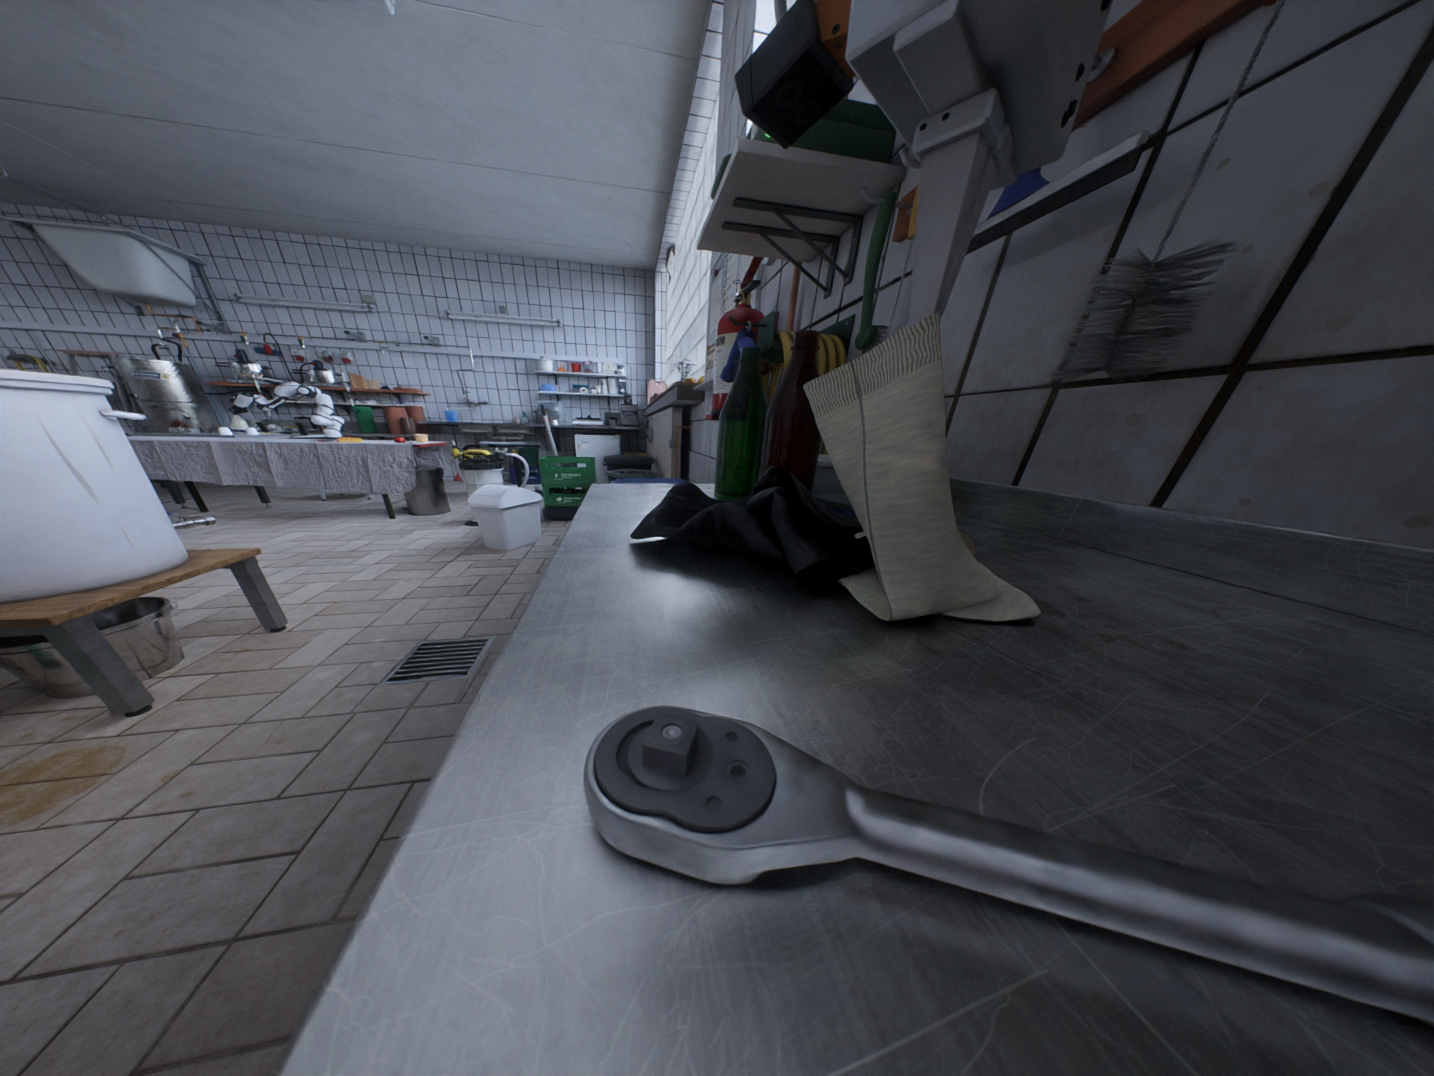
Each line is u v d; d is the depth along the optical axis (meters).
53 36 1.918
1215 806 0.106
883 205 0.536
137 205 3.449
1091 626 0.206
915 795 0.106
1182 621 0.215
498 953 0.072
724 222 0.714
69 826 0.704
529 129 2.434
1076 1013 0.067
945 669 0.164
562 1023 0.064
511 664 0.160
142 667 1.081
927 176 0.159
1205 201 0.289
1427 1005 0.060
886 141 0.566
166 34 1.892
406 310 4.306
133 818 0.721
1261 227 0.264
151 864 0.647
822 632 0.192
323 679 1.119
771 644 0.180
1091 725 0.134
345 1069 0.059
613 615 0.204
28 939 0.551
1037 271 0.406
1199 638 0.197
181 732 0.918
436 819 0.096
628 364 4.947
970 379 0.488
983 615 0.210
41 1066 0.444
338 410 4.604
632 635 0.184
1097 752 0.123
